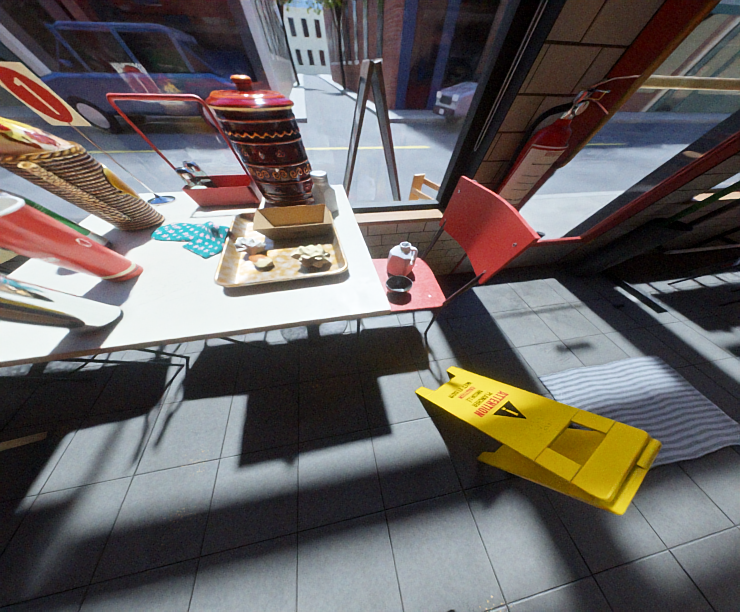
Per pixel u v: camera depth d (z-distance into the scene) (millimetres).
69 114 316
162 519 591
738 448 739
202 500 618
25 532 568
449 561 553
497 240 395
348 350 957
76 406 777
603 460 301
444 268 1224
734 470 697
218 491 632
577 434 443
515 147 562
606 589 529
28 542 557
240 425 749
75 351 229
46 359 235
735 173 809
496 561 555
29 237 209
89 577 522
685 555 570
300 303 281
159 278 306
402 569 542
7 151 249
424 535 583
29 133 255
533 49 392
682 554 571
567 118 448
